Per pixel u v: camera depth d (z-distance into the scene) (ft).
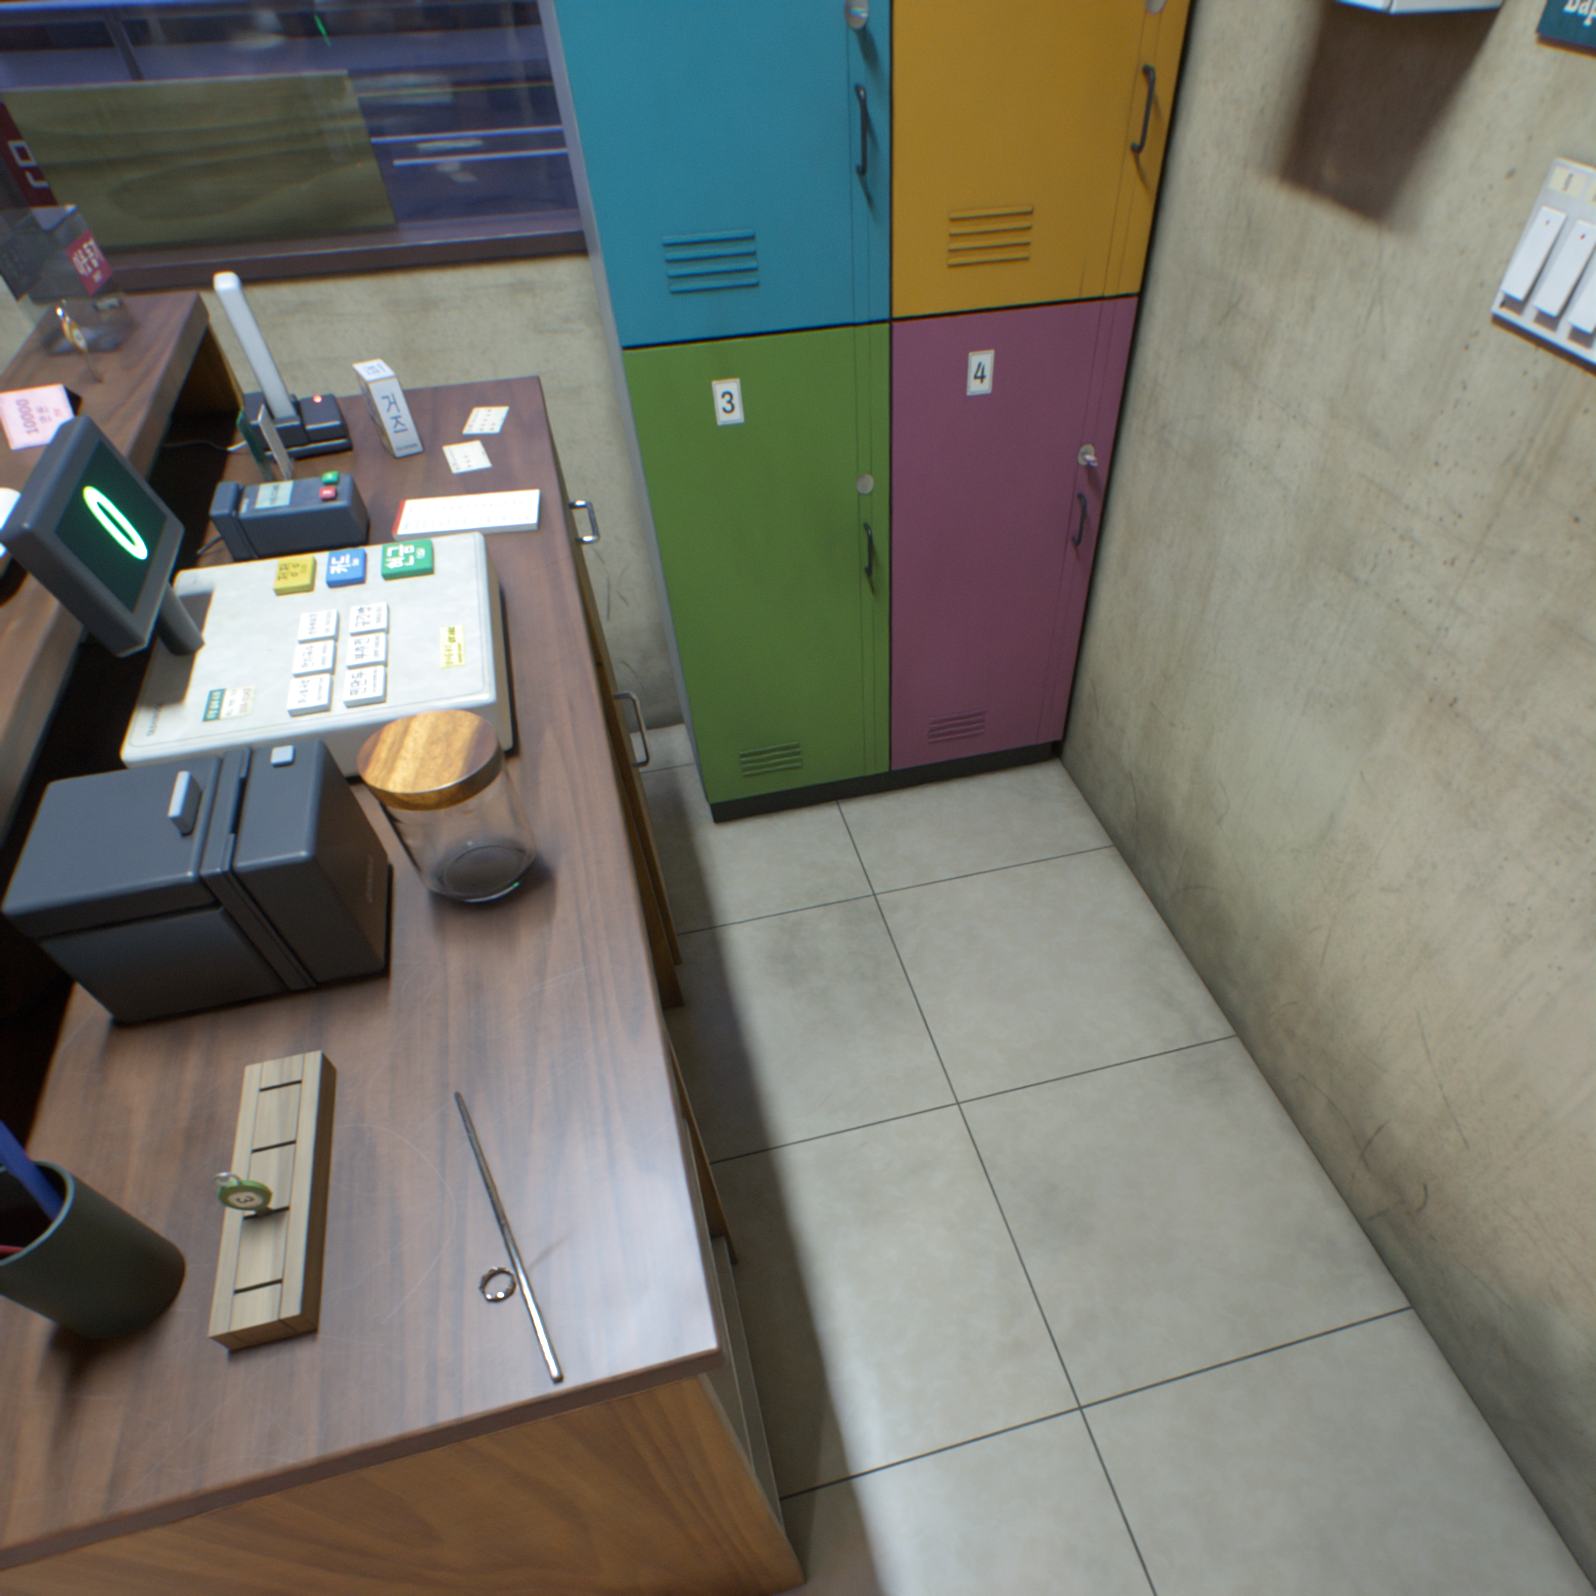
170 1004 2.178
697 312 4.679
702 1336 1.763
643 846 5.197
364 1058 2.151
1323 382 4.130
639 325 4.656
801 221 4.515
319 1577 2.157
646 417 4.968
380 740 2.217
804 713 6.621
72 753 2.834
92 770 2.785
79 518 2.380
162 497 3.844
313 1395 1.703
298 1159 1.910
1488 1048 4.085
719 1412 2.071
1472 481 3.540
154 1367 1.735
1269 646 4.880
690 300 4.634
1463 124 3.262
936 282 4.855
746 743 6.682
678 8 3.874
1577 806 3.429
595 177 4.199
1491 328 3.332
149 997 2.147
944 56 4.204
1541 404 3.222
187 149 5.127
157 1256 1.771
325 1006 2.243
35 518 2.230
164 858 1.974
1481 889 3.928
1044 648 6.745
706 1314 1.788
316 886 2.040
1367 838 4.508
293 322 5.391
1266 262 4.293
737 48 4.009
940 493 5.694
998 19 4.159
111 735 2.886
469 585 3.002
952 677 6.723
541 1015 2.223
